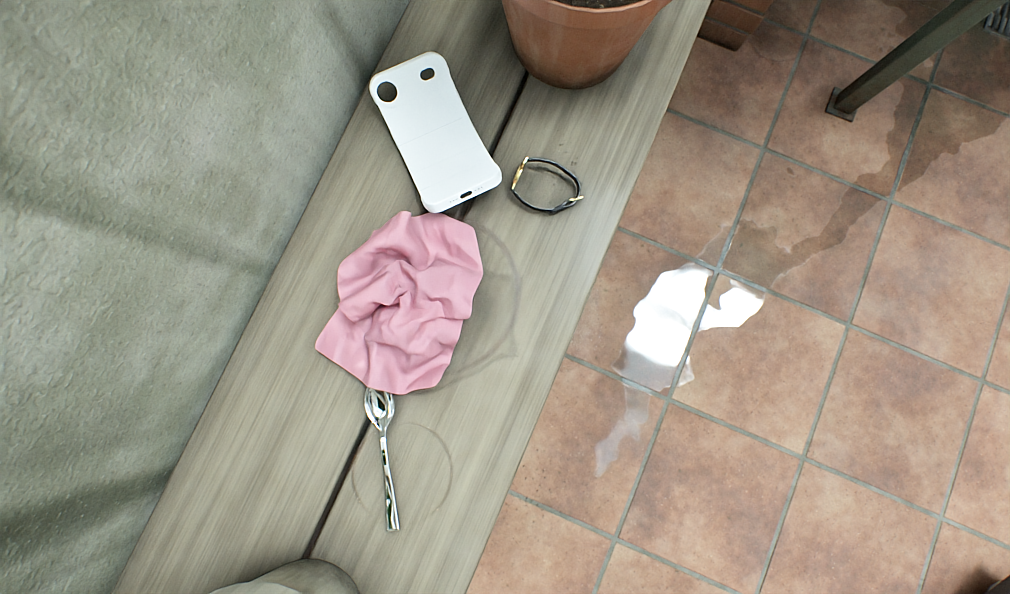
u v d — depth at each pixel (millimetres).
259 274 525
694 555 1060
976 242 1153
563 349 518
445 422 508
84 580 457
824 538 1067
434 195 500
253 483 499
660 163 1172
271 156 462
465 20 565
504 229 534
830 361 1116
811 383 1109
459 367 515
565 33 432
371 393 500
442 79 527
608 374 1110
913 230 1156
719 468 1084
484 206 537
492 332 520
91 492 417
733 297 1133
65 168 286
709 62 1206
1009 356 1120
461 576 489
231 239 456
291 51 429
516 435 507
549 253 531
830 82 1202
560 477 1079
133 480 465
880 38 1218
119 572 505
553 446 1087
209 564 489
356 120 549
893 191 1170
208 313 469
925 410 1103
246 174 439
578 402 1100
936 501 1078
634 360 1113
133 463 454
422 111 533
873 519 1073
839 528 1070
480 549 492
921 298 1135
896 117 1192
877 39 1217
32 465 349
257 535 493
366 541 493
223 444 503
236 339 534
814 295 1134
